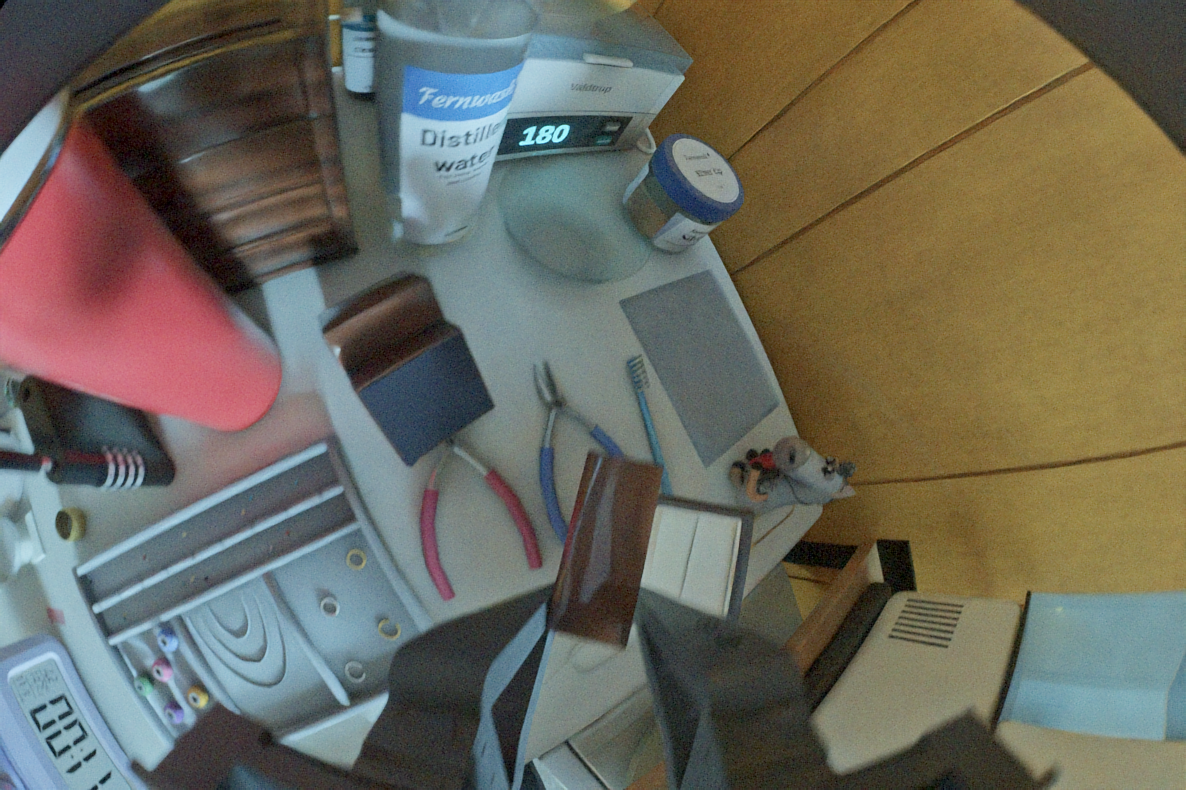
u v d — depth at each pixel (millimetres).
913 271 217
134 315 55
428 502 192
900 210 206
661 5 263
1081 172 88
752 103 258
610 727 255
